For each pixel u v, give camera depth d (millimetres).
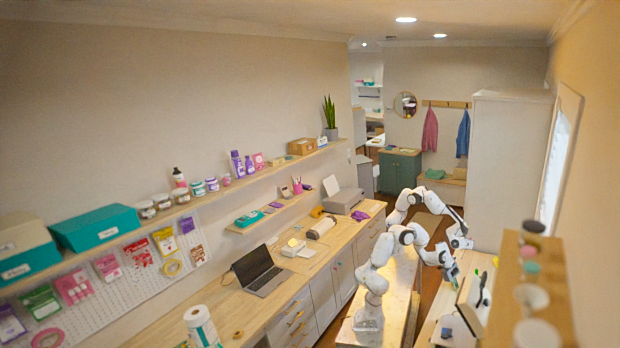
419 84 4790
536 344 540
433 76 4662
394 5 1544
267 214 2469
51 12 1235
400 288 2169
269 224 2709
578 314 667
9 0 1107
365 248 3187
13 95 1193
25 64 1212
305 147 2736
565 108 1511
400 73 4831
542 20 2038
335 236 2820
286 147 2775
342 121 3576
